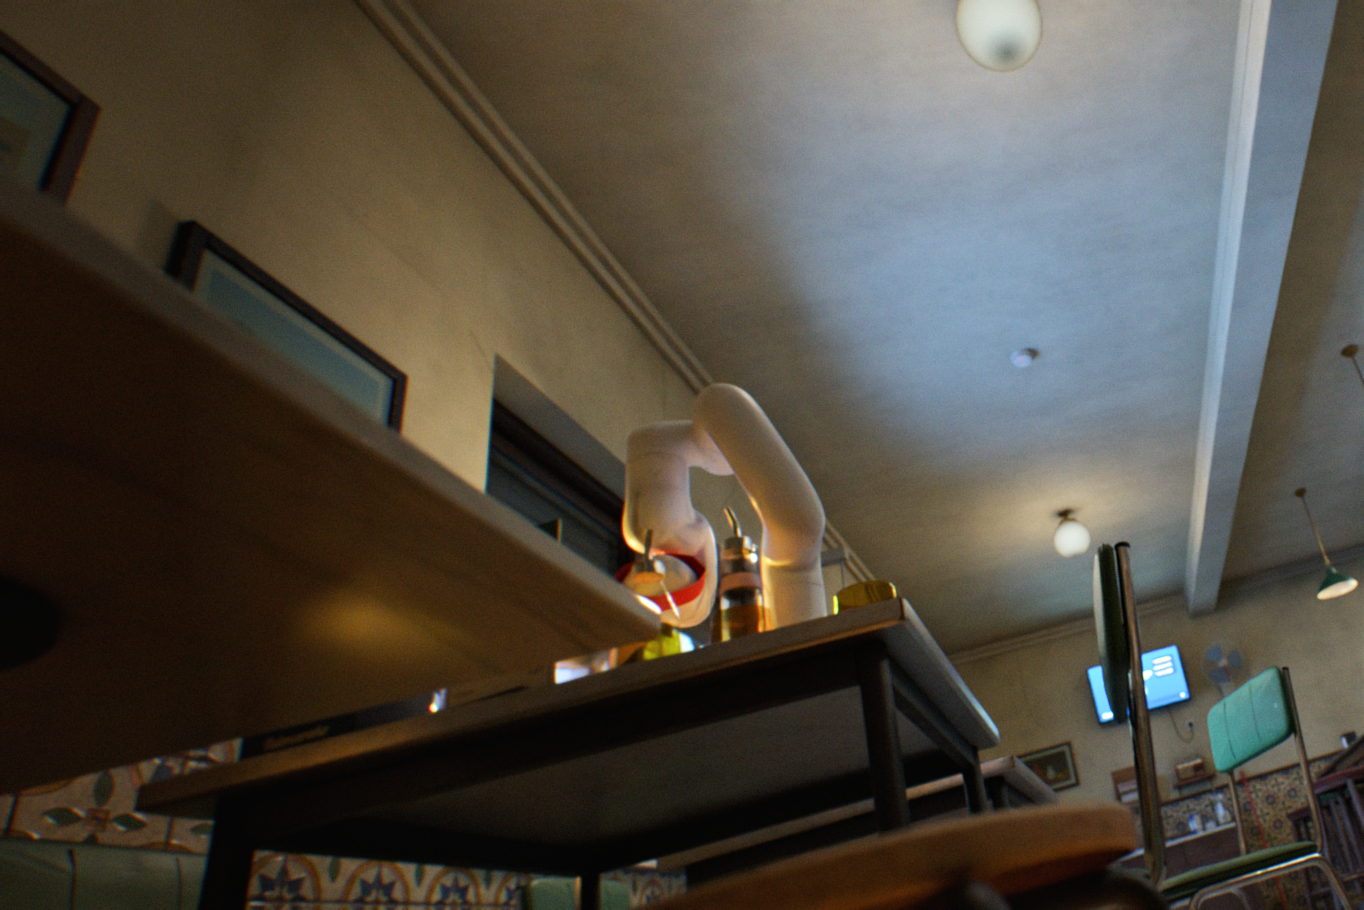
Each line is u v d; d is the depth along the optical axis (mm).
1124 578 1063
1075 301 4071
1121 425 5190
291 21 1924
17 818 1119
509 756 856
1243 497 6644
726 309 3515
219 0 1743
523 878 2009
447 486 521
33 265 330
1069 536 5820
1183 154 3462
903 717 1196
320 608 580
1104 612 1035
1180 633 8130
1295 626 8173
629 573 1178
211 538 491
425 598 605
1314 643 8104
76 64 1426
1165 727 7749
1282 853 1733
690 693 888
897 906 603
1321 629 8164
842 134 2964
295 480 469
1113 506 6147
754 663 880
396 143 2180
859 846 351
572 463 2872
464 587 606
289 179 1812
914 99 2923
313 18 1994
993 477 5314
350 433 455
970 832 370
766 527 1193
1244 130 3220
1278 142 3213
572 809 1147
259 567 525
